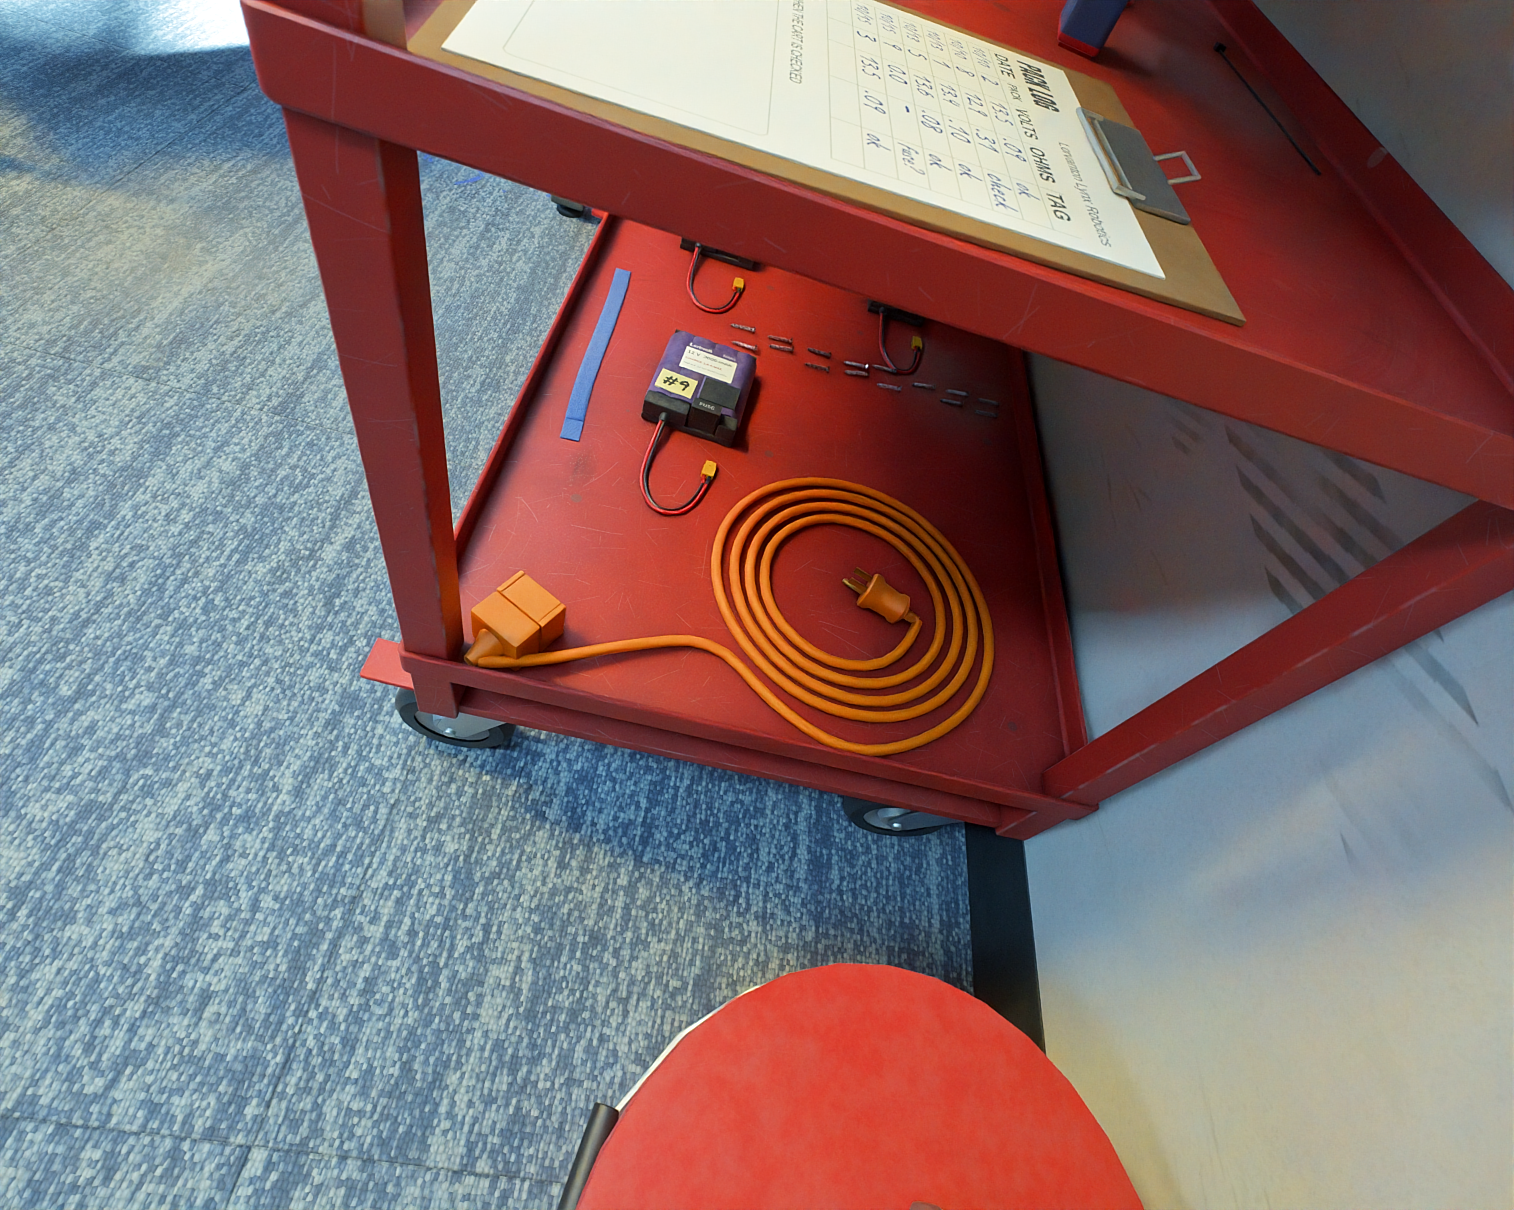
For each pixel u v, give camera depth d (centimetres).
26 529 66.3
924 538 67.6
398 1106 51.2
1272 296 32.3
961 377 84.9
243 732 61.9
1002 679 61.5
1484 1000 30.6
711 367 70.1
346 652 68.0
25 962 50.2
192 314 85.0
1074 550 68.7
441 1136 51.0
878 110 30.9
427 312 28.9
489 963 57.4
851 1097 34.7
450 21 25.3
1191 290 29.5
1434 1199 30.6
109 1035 49.3
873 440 74.3
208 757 60.1
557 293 104.8
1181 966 45.6
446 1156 50.5
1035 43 44.3
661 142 20.7
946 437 77.9
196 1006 51.3
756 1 34.2
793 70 30.8
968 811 60.5
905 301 23.6
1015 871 64.7
